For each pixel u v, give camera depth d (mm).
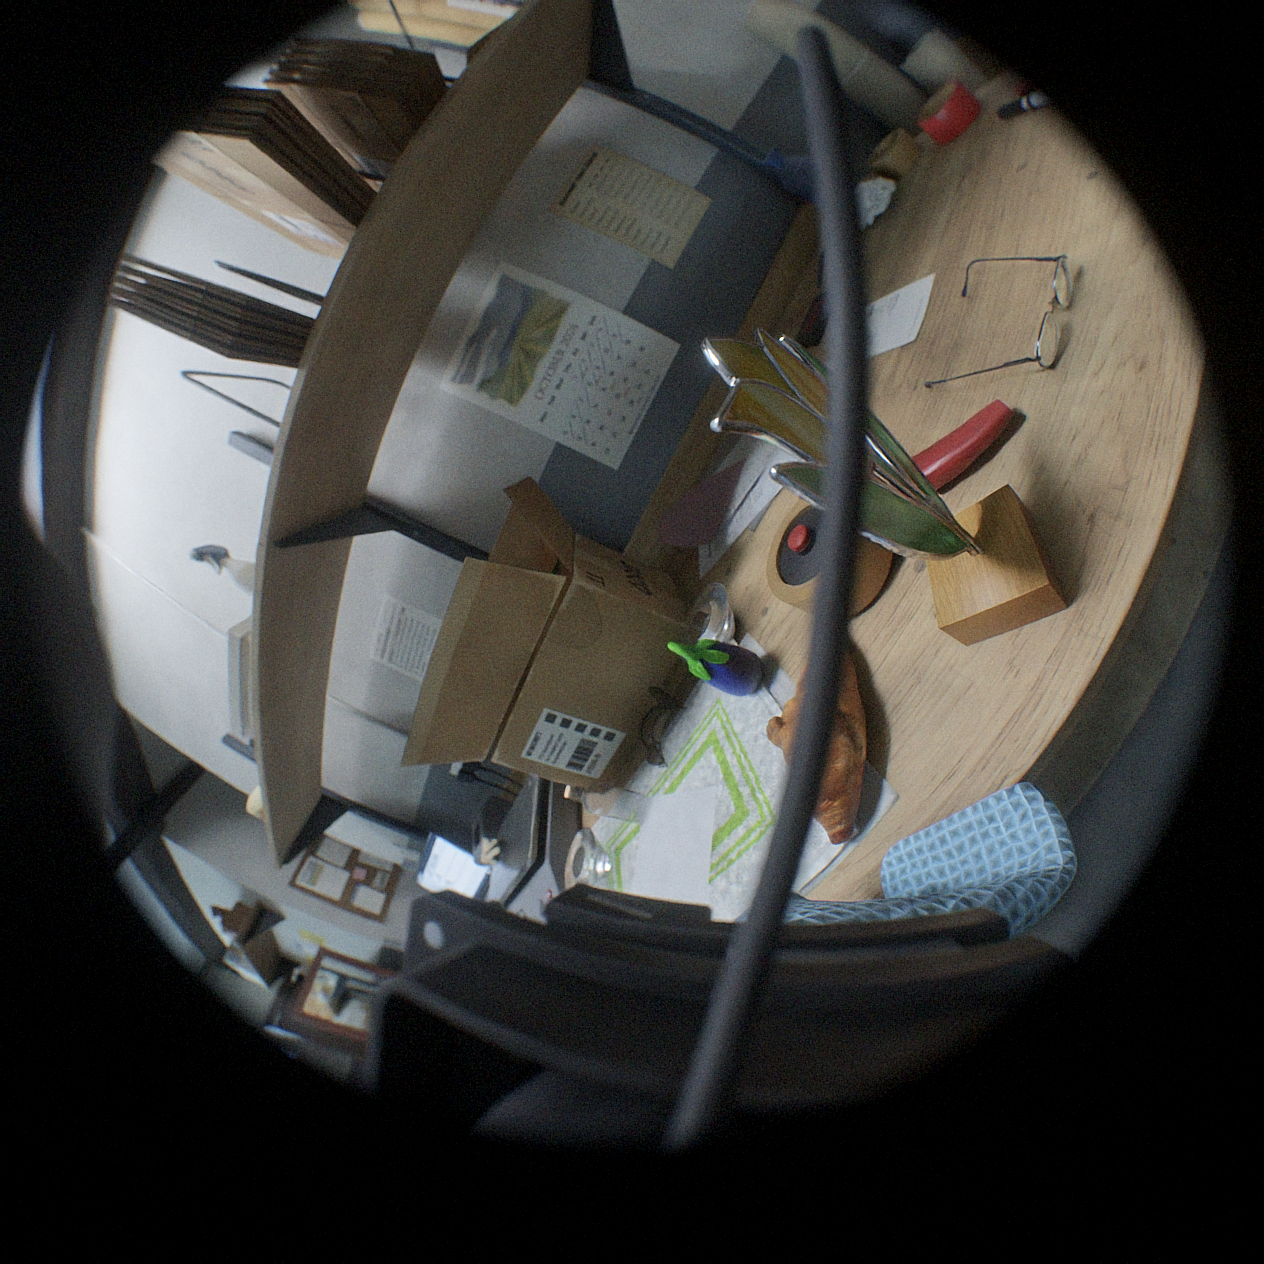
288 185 236
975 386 228
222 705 870
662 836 360
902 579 249
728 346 130
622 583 531
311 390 417
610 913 54
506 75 340
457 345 704
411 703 922
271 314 368
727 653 334
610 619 472
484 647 419
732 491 600
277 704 585
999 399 186
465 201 498
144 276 209
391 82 243
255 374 645
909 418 295
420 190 384
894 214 404
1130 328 108
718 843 285
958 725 164
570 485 812
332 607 746
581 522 836
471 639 404
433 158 359
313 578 621
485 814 822
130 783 889
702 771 362
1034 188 172
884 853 162
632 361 751
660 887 313
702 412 766
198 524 714
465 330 695
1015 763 124
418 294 550
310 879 1493
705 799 333
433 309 629
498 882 552
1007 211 205
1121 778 348
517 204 628
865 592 260
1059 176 145
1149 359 98
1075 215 137
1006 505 153
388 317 507
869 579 256
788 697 310
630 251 685
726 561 537
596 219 655
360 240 351
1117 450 116
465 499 795
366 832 1072
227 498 712
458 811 1057
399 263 451
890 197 410
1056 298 147
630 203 650
